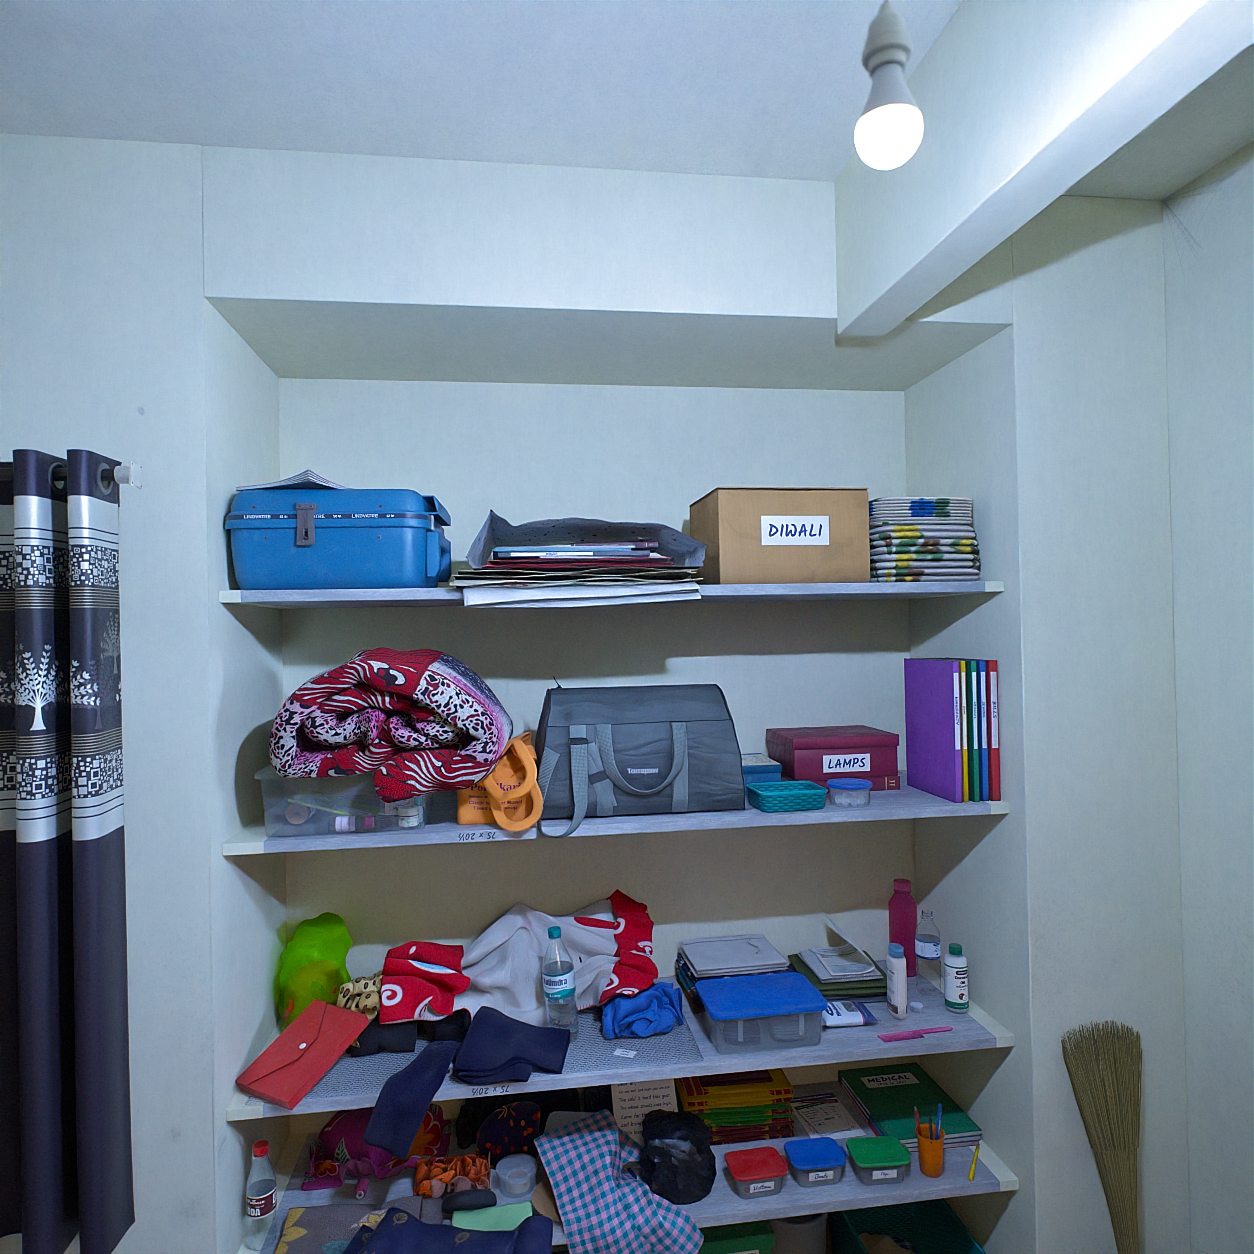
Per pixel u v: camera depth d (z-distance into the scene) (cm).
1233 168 185.9
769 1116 221.6
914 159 155.8
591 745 194.7
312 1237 183.1
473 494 237.6
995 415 208.1
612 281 186.6
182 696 172.9
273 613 221.8
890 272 166.3
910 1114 225.9
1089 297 202.8
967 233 144.4
